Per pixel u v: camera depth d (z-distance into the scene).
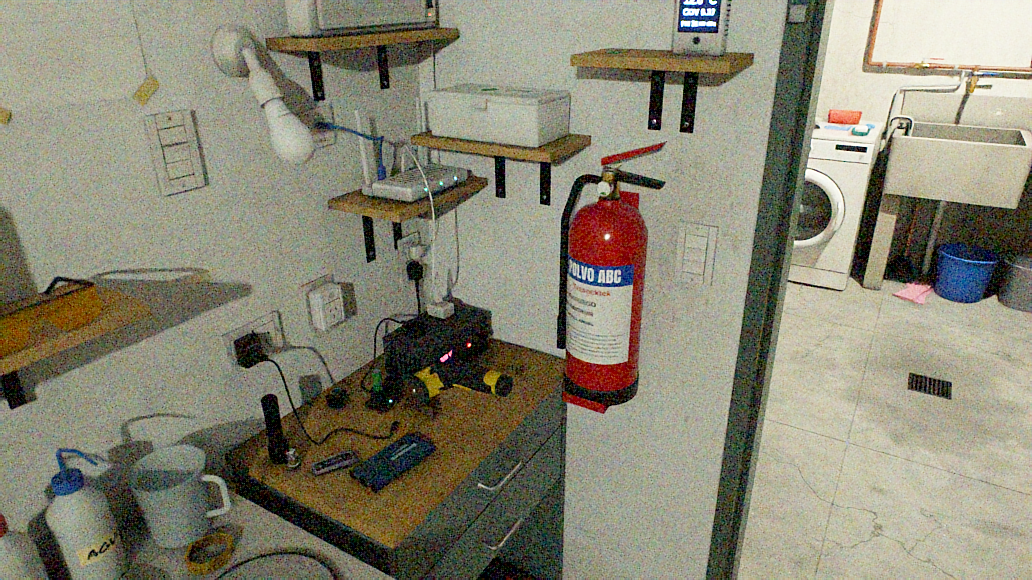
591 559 1.697
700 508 1.462
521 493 1.425
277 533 1.021
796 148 1.145
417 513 1.057
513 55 1.313
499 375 1.184
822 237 3.606
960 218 3.810
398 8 1.217
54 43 0.841
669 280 1.308
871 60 3.729
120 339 0.994
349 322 1.416
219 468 1.200
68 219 0.898
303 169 1.226
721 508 1.433
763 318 1.242
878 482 2.285
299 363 1.316
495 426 1.266
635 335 1.263
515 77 1.328
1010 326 3.318
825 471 2.340
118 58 0.910
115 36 0.901
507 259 1.499
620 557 1.641
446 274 1.613
